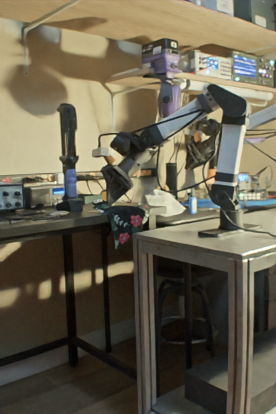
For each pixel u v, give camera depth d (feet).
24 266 5.401
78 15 4.731
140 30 5.377
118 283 6.456
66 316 5.878
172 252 3.469
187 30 5.418
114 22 5.026
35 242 5.478
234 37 5.772
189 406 3.979
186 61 5.330
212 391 3.839
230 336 3.076
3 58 5.016
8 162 5.158
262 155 8.015
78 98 5.746
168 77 4.577
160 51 4.581
